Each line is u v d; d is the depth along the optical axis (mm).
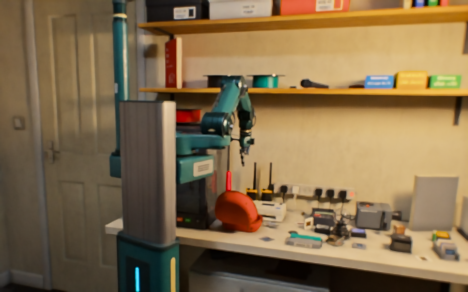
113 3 1260
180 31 2016
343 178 1969
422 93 1572
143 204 1235
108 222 2487
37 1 2368
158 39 2158
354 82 1875
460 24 1698
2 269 2767
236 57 2037
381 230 1753
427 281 1925
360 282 2032
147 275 1248
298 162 2027
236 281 1658
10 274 2818
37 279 2742
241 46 2018
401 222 1874
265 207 1873
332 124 1941
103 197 2467
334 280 2074
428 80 1641
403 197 1894
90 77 2341
